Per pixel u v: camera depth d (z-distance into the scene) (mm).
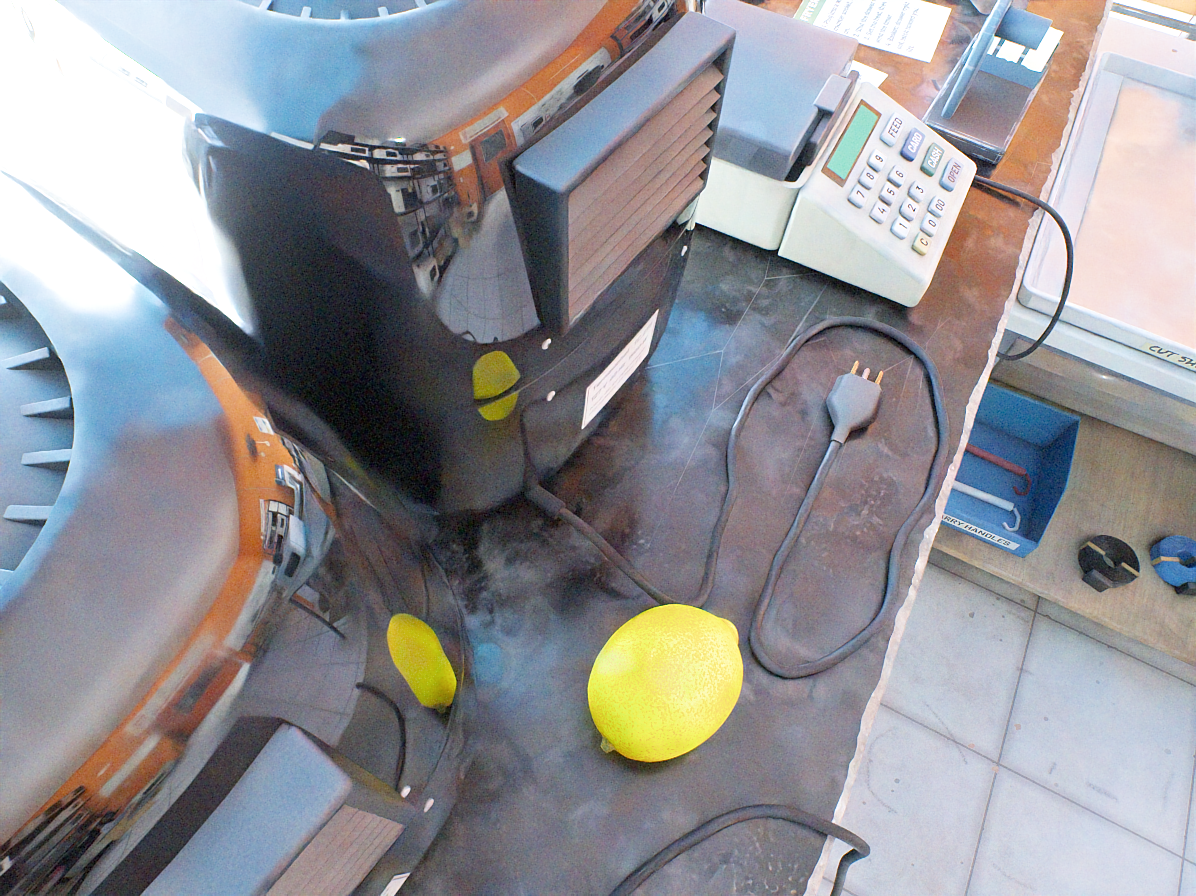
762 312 608
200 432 172
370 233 271
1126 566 1265
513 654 469
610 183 295
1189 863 1307
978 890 1277
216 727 161
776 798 433
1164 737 1408
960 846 1309
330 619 188
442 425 359
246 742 169
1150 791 1362
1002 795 1351
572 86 280
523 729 447
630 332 422
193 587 158
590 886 409
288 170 258
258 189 266
